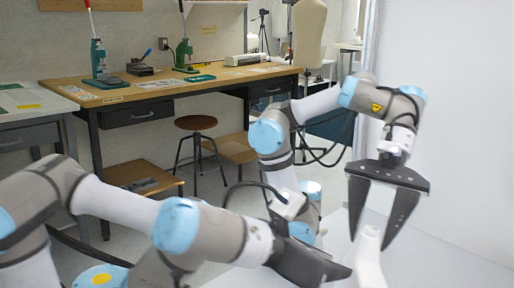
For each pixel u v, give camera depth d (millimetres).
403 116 733
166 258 479
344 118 5231
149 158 3434
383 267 1109
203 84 2758
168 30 3264
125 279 517
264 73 3134
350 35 6706
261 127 848
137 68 2868
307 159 3908
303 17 3544
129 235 2651
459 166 1154
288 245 548
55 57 2753
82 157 3043
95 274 721
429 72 1156
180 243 451
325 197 3184
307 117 949
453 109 1131
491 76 1048
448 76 1122
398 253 1171
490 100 1062
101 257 574
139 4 3029
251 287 1023
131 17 3035
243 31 3793
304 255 531
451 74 1115
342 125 4949
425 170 1229
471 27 1057
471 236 1176
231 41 3725
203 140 3784
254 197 3161
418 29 1152
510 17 994
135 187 2774
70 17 2757
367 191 749
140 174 3045
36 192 552
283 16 7088
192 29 3412
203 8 3437
